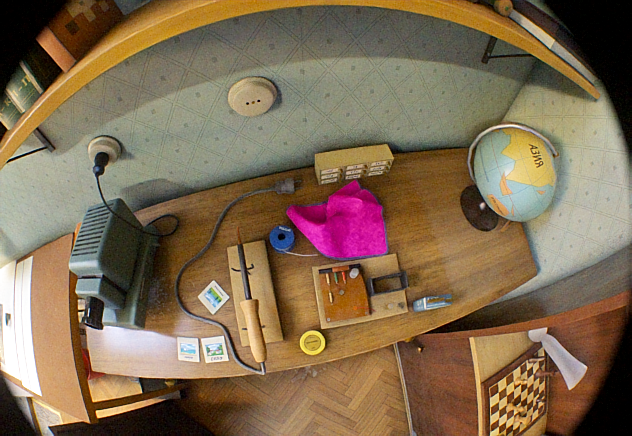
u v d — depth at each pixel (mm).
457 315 453
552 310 235
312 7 248
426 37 302
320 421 994
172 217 556
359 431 961
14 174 255
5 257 479
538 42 115
